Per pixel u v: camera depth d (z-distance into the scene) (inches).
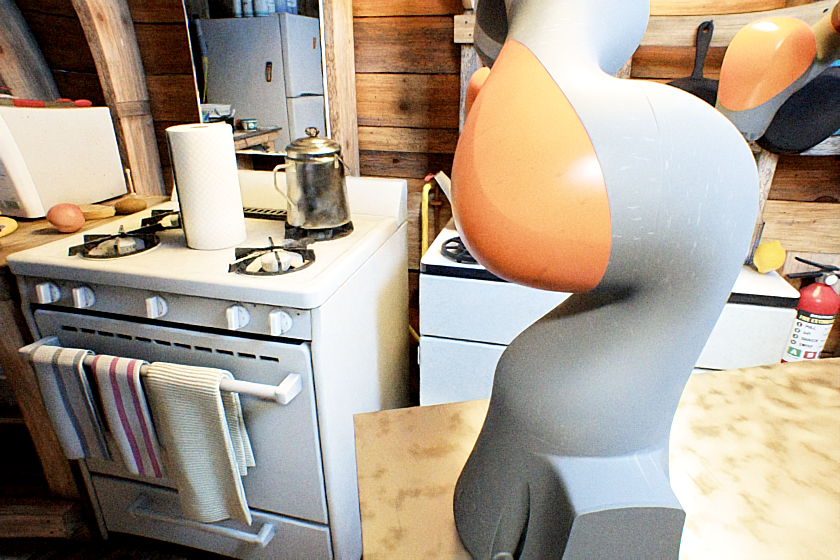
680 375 15.78
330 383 41.51
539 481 16.93
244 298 38.56
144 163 70.40
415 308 73.31
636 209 12.86
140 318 43.02
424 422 26.90
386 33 59.58
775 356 40.52
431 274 45.06
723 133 13.31
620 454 16.13
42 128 56.01
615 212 12.89
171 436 41.64
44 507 54.28
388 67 61.05
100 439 44.69
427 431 26.23
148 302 40.40
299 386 40.30
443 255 45.85
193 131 42.25
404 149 64.53
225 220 46.16
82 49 69.34
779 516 21.30
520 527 18.24
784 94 35.05
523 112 13.84
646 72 54.96
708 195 13.02
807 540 20.46
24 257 42.79
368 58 61.17
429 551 19.61
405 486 22.76
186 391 39.57
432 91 60.98
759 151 50.22
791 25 33.01
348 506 48.93
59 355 42.33
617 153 12.76
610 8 15.99
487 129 14.31
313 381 40.57
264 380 41.36
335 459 44.30
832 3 44.47
